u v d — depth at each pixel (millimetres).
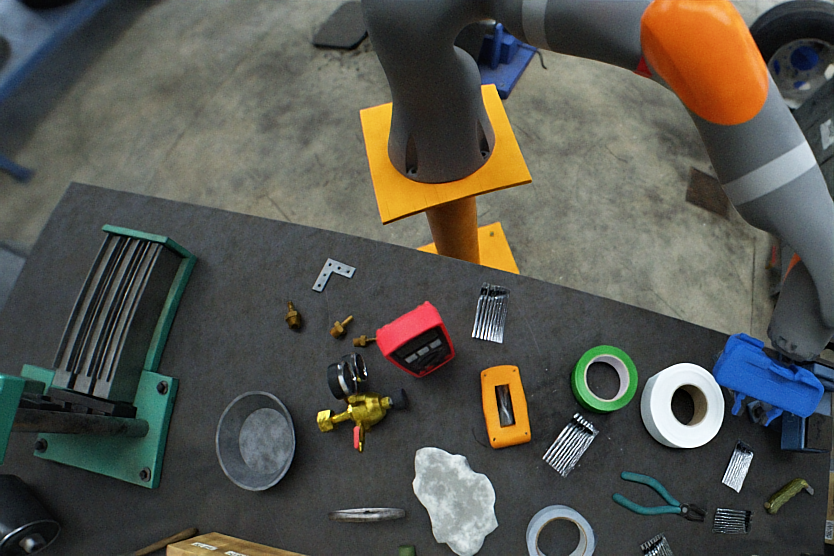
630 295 1641
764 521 783
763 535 776
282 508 344
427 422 490
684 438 654
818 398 617
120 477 180
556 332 619
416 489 451
